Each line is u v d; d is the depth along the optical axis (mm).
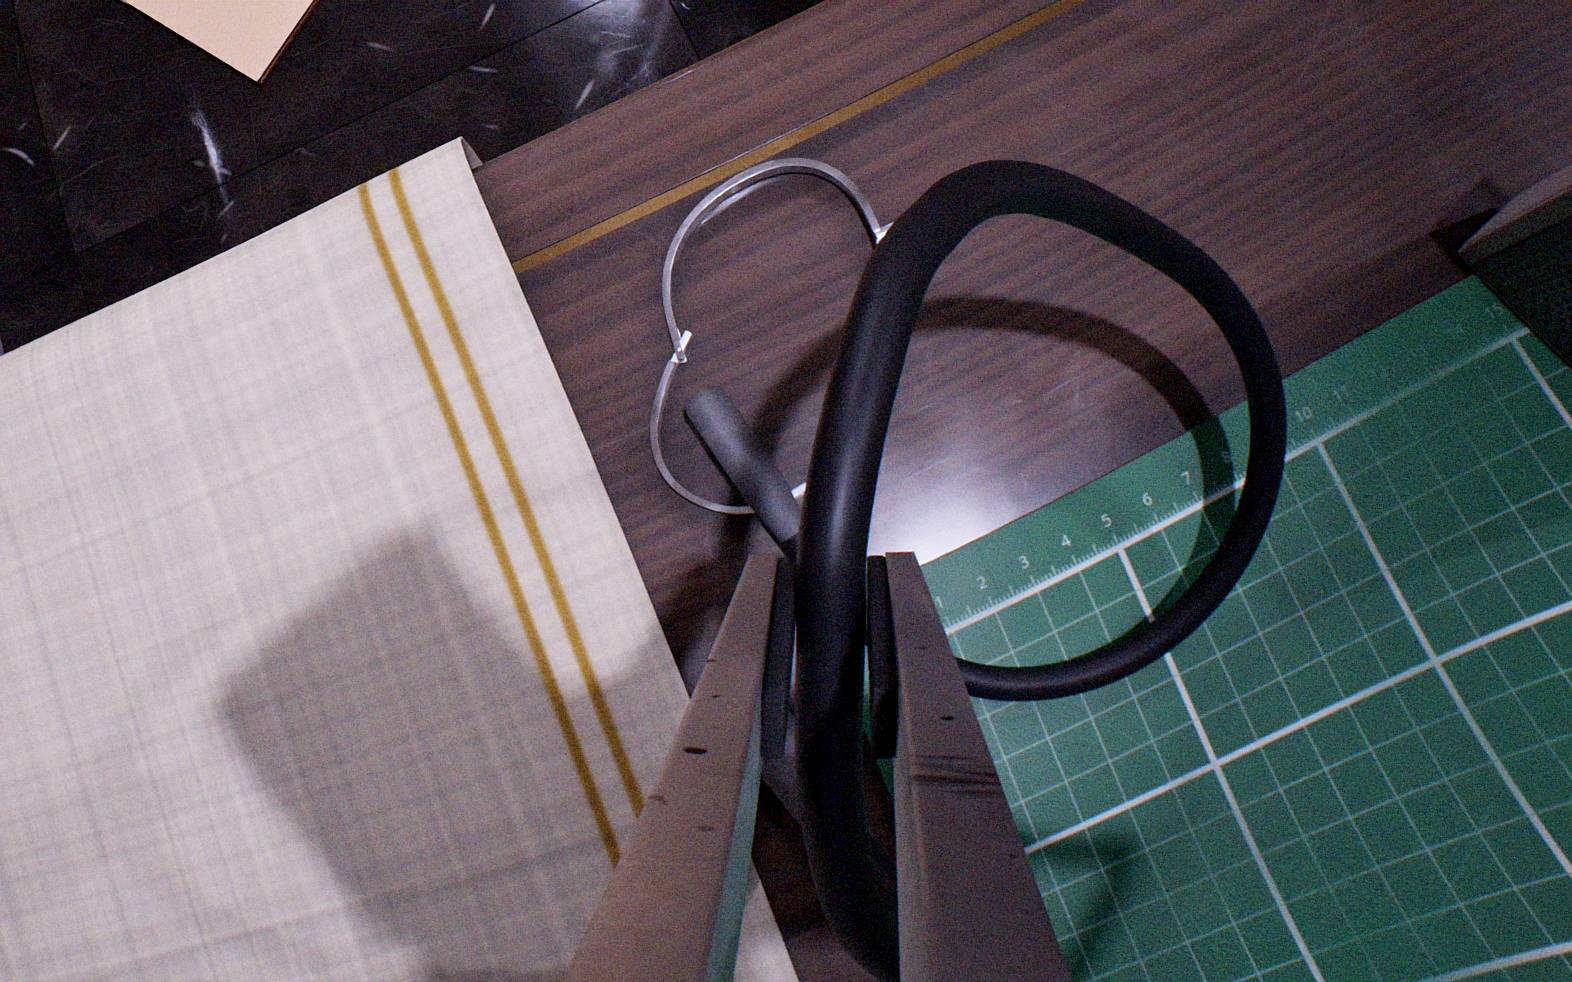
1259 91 258
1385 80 247
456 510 298
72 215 1273
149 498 327
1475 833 195
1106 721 228
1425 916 194
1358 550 218
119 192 1262
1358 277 237
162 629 314
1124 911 214
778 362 283
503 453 298
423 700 285
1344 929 198
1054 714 233
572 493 289
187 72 1279
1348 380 230
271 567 310
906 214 138
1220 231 253
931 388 268
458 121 1156
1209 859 211
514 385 302
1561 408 211
